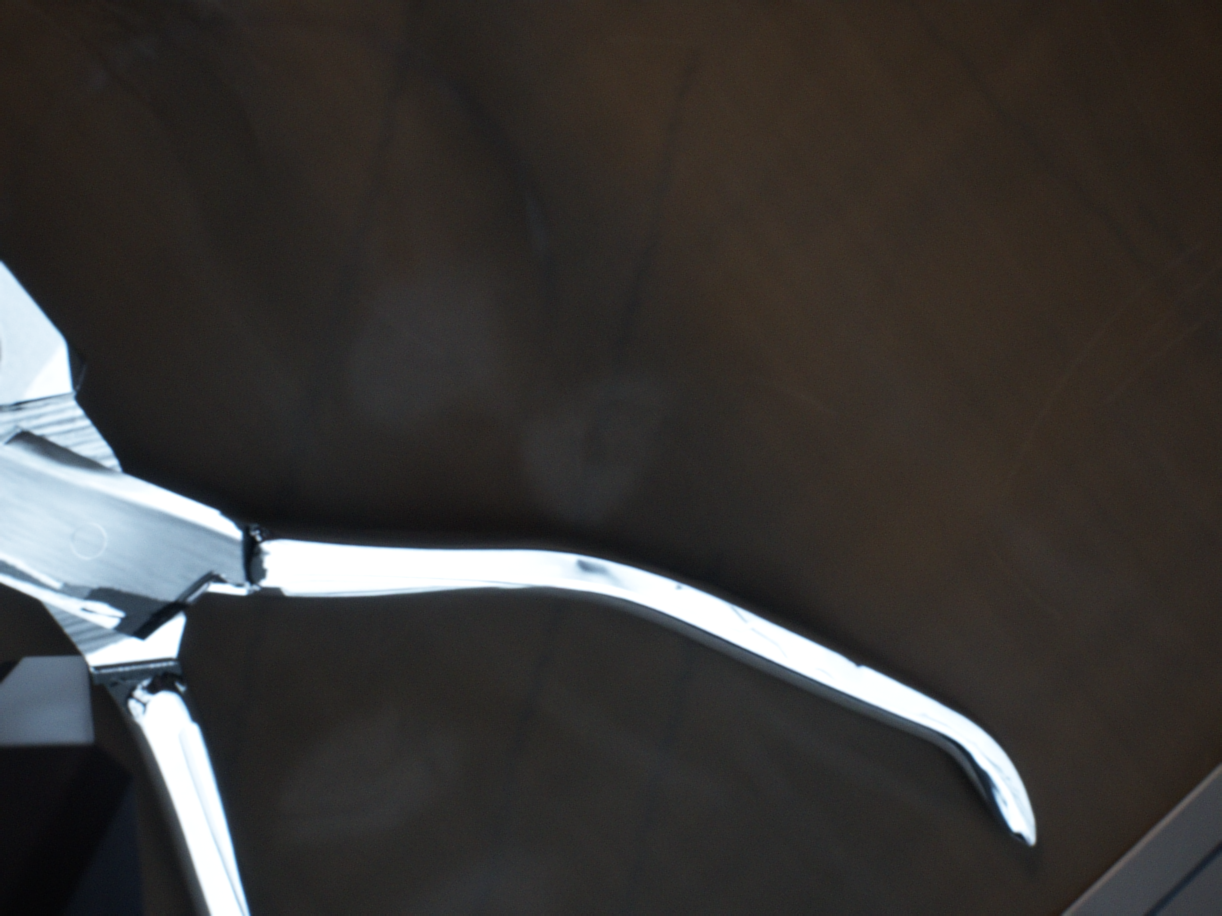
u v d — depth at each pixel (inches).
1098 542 13.38
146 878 11.82
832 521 12.83
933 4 12.71
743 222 12.49
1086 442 13.29
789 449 12.71
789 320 12.63
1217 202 13.41
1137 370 13.35
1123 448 13.37
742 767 12.81
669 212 12.35
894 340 12.84
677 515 12.54
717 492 12.60
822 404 12.74
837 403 12.77
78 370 10.96
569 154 12.14
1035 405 13.16
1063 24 12.97
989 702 13.26
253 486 11.79
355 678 12.06
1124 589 13.47
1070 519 13.31
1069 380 13.21
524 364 12.18
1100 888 13.58
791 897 12.99
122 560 11.10
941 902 13.30
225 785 11.90
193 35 11.46
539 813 12.46
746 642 12.37
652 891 12.72
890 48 12.65
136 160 11.44
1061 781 13.47
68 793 4.22
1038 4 12.91
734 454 12.61
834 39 12.54
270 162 11.65
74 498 10.96
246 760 11.92
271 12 11.57
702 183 12.39
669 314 12.41
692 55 12.30
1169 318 13.38
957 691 13.19
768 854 12.92
